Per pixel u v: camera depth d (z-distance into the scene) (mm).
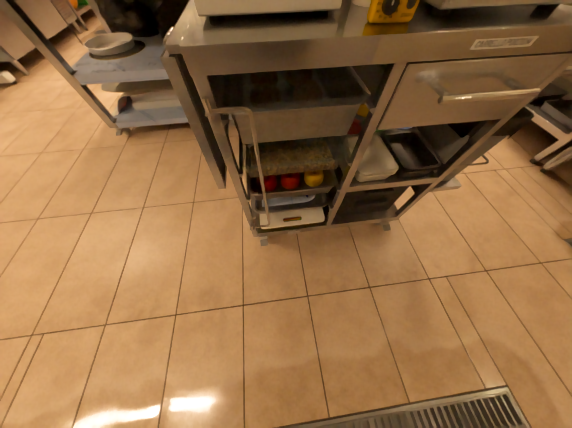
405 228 1073
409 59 323
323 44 290
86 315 853
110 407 694
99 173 1317
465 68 350
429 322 829
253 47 282
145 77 1163
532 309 853
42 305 876
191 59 285
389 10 293
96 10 1374
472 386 717
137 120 1393
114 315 852
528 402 693
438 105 411
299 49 292
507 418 688
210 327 825
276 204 790
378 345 786
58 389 721
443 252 997
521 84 366
